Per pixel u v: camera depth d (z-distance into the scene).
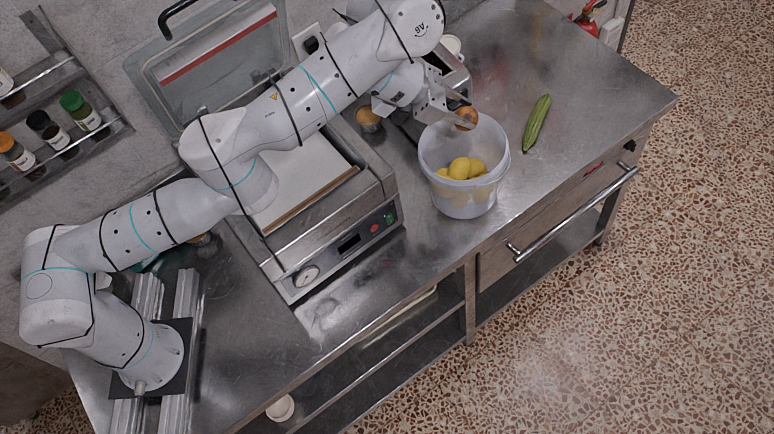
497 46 1.779
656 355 2.127
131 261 1.076
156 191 1.055
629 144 1.628
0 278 1.529
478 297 2.159
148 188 1.594
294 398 1.733
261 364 1.407
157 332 1.330
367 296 1.452
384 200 1.378
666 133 2.561
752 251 2.259
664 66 2.732
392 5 0.976
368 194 1.315
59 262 1.069
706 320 2.161
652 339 2.156
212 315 1.487
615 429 2.031
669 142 2.537
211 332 1.465
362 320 1.424
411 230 1.522
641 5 2.930
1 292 1.563
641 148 1.801
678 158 2.494
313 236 1.296
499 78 1.719
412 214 1.544
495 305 2.135
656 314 2.197
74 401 2.359
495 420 2.100
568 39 1.752
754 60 2.677
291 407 1.660
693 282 2.234
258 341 1.436
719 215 2.347
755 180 2.397
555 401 2.102
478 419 2.110
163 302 1.524
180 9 1.023
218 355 1.434
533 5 1.838
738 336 2.118
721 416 2.003
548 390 2.123
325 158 1.422
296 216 1.336
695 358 2.104
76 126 1.352
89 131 1.323
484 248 1.554
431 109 1.189
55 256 1.072
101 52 1.270
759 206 2.341
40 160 1.318
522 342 2.218
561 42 1.751
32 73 1.189
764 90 2.594
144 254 1.067
